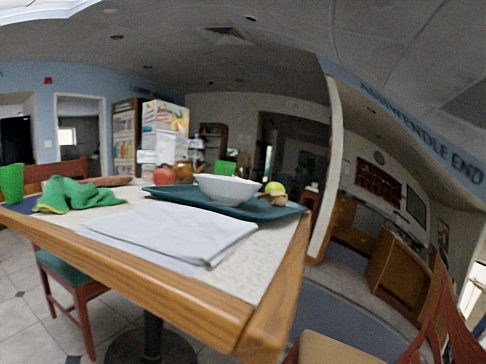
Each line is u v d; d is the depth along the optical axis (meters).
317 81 1.042
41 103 2.095
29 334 1.097
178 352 0.981
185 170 0.582
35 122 2.277
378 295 1.381
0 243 2.330
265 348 0.106
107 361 0.947
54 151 2.677
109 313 1.256
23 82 1.695
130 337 1.067
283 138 4.746
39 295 1.404
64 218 0.301
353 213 2.239
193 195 0.470
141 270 0.162
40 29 0.678
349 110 0.965
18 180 0.446
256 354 0.112
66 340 1.073
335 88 0.600
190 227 0.242
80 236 0.228
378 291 1.371
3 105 2.098
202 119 3.828
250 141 3.399
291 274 0.163
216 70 2.098
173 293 0.141
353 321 1.133
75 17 0.600
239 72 1.950
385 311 1.198
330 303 1.324
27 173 0.758
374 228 2.008
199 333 0.139
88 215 0.309
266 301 0.131
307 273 1.726
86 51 1.592
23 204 0.446
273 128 3.957
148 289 0.156
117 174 3.537
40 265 0.936
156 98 3.297
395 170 1.155
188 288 0.142
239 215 0.292
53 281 1.554
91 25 0.874
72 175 0.928
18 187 0.457
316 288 1.504
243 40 0.899
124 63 2.139
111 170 3.573
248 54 1.246
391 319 1.095
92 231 0.240
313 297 1.392
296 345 0.504
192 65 2.069
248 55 1.276
